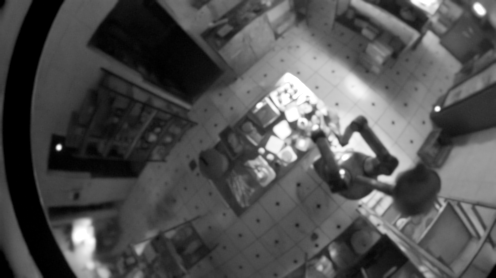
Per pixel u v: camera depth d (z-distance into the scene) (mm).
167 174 2517
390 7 1424
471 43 1350
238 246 1963
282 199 2025
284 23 2481
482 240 264
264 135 1346
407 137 1853
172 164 2540
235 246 1970
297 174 2069
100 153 2054
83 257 1507
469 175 937
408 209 303
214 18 1801
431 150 1631
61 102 742
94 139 1385
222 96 2633
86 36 700
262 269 1809
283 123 1351
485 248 354
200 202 2249
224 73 2759
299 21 2428
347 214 1802
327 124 1180
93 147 1943
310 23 2662
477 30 1105
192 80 2921
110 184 2040
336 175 745
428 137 1723
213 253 1996
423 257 760
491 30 959
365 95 2127
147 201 2492
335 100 2204
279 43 2671
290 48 2592
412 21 1319
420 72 2004
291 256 1795
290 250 1822
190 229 1890
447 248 576
